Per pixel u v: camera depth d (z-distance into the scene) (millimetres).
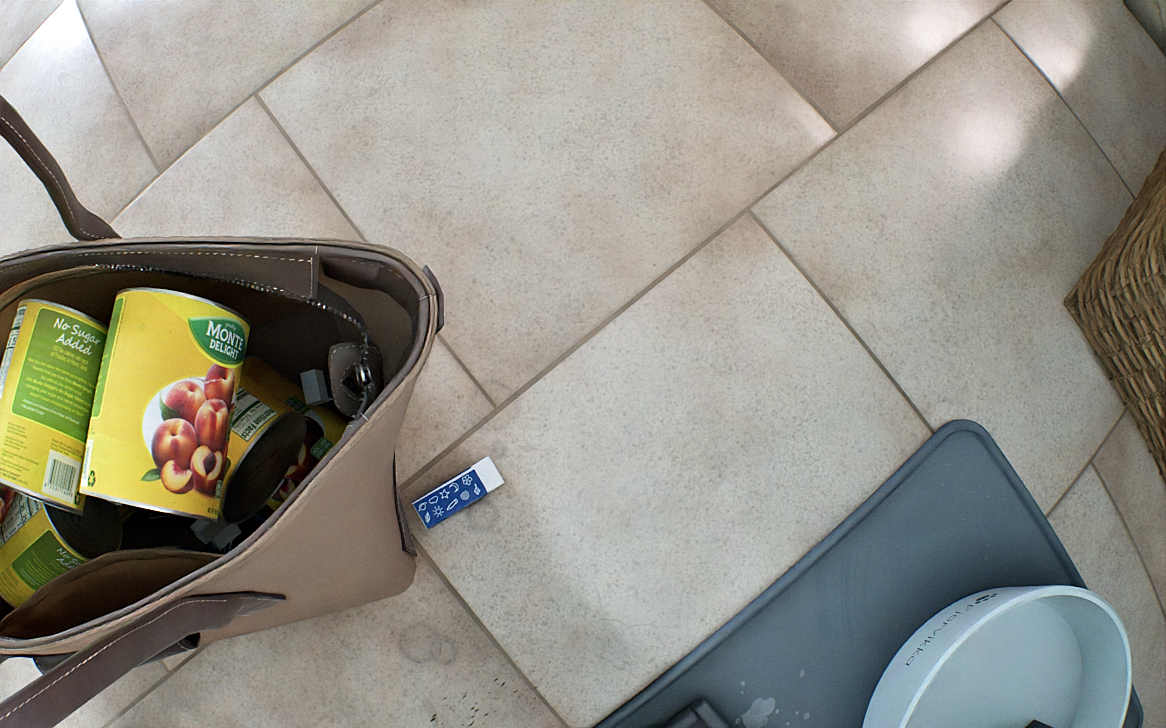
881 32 588
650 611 523
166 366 337
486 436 546
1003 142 569
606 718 505
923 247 557
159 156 591
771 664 509
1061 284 549
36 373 345
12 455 328
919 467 527
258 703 519
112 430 325
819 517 529
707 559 527
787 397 543
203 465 346
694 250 562
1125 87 578
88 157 596
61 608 424
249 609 369
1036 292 548
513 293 561
